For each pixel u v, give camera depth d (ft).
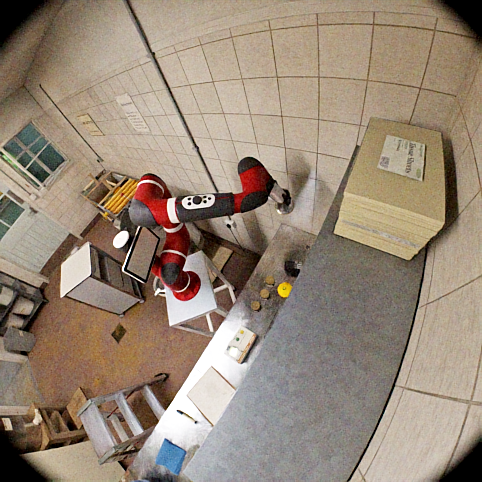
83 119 5.508
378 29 1.128
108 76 3.220
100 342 7.057
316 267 1.343
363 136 2.007
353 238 1.353
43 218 8.957
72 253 5.965
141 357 6.404
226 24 1.666
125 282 6.966
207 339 6.288
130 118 4.137
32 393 6.270
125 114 4.124
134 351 6.578
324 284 1.267
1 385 6.731
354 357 0.997
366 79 1.519
